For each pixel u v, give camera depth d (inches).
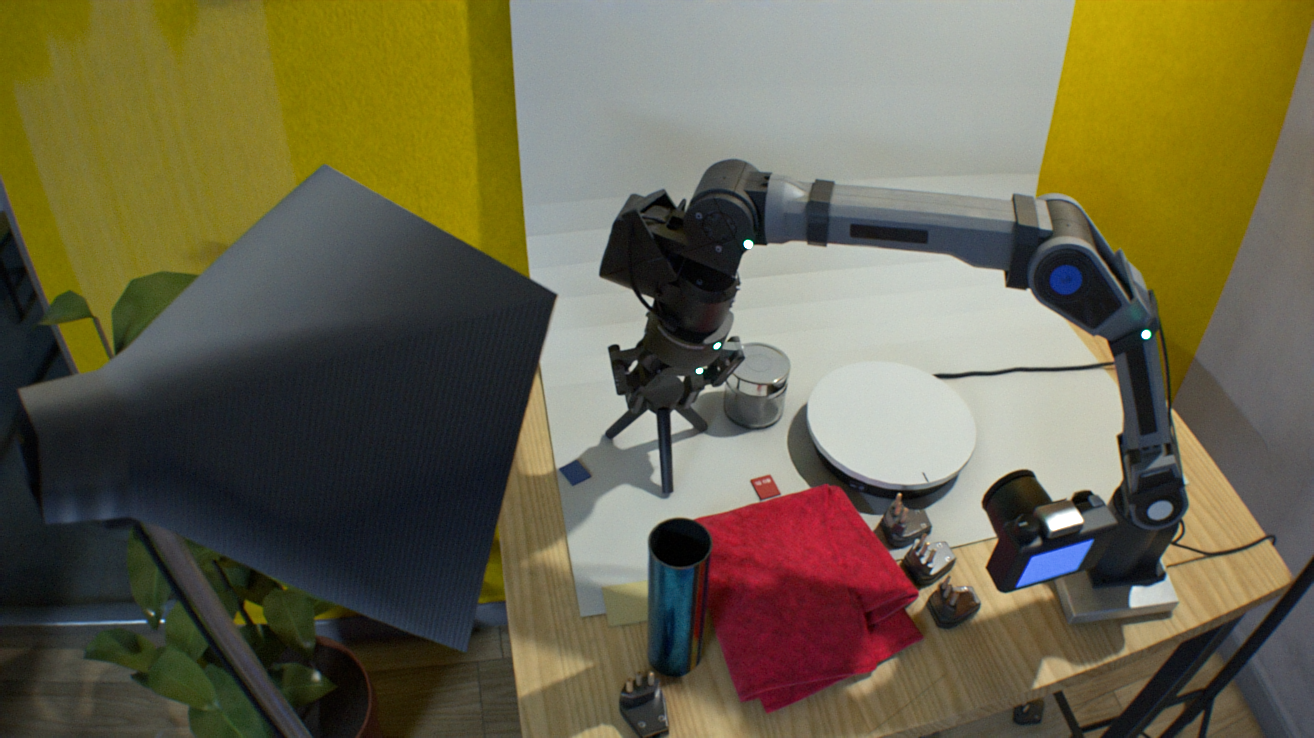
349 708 48.48
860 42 39.31
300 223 19.27
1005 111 43.31
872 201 25.21
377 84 36.43
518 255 44.08
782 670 28.43
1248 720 54.26
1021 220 23.69
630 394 34.31
